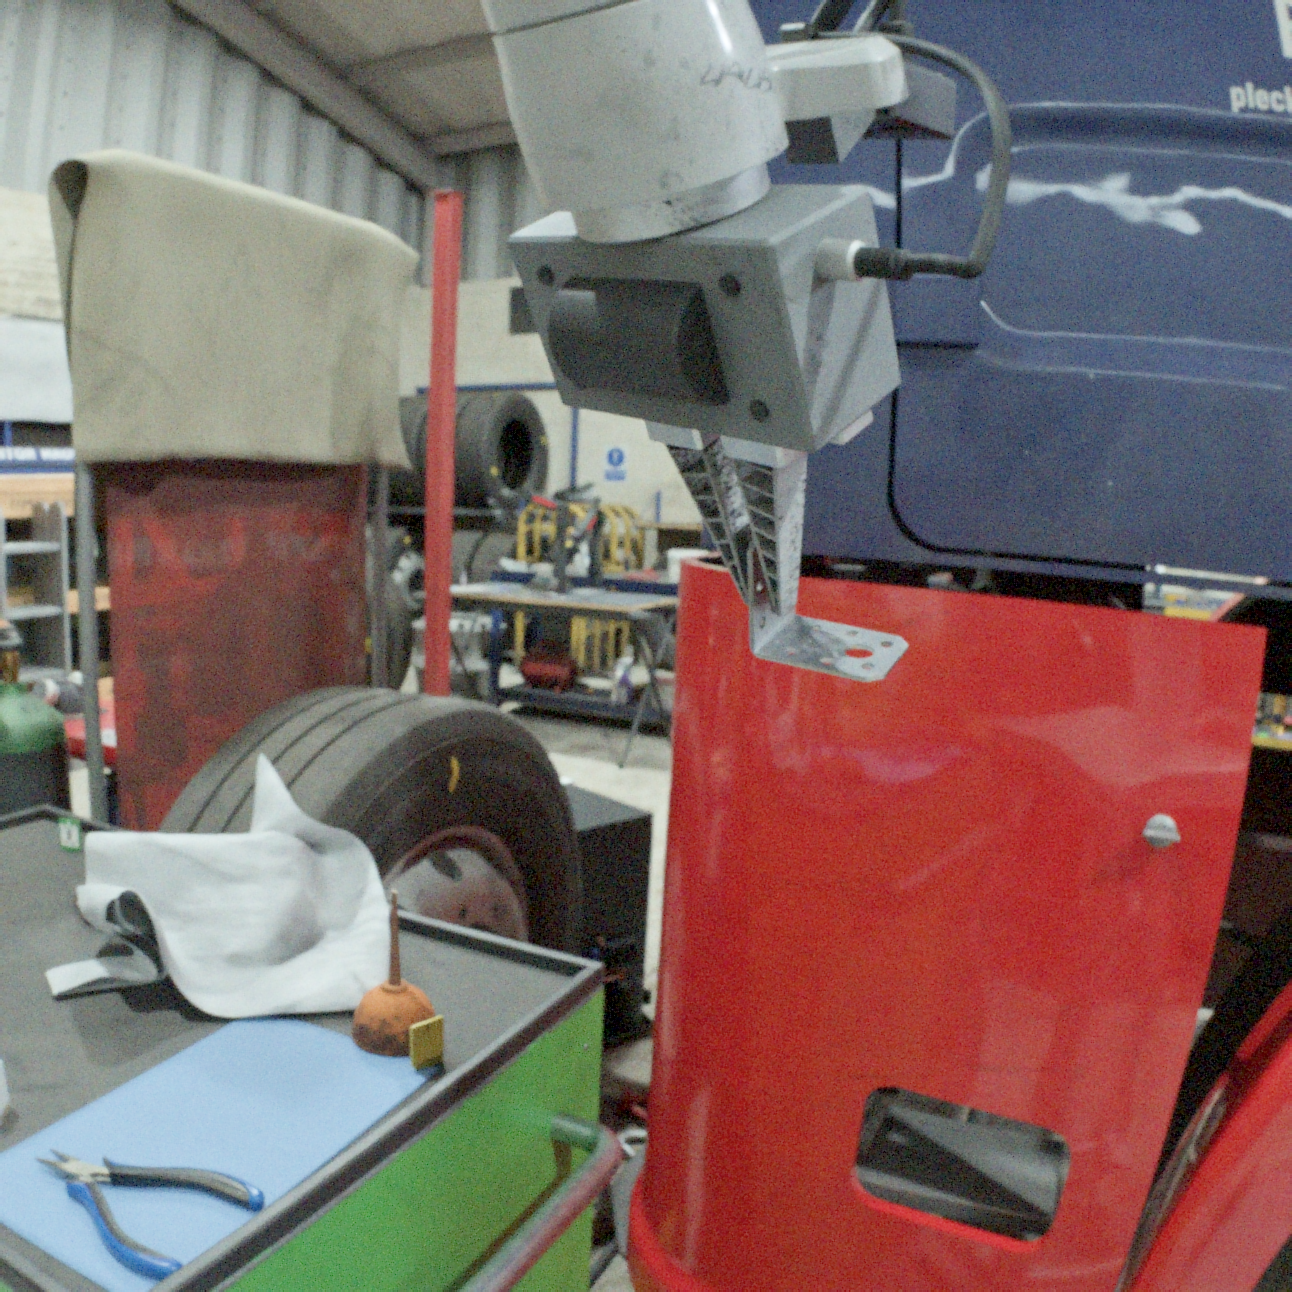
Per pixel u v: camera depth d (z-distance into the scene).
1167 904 0.751
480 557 8.176
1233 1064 0.820
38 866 0.927
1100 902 0.783
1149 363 0.760
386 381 1.974
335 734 1.567
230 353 1.665
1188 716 0.727
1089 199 0.762
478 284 8.868
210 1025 0.667
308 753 1.530
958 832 0.847
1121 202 0.750
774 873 0.951
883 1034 0.909
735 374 0.288
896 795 0.875
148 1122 0.548
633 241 0.277
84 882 0.898
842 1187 0.951
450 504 5.387
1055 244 0.783
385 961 0.735
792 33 0.300
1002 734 0.815
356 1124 0.567
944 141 0.802
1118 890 0.774
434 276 5.133
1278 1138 0.708
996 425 0.828
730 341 0.281
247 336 1.692
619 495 8.567
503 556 8.099
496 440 8.020
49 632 4.772
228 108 6.944
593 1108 0.782
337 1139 0.551
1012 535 0.837
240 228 1.626
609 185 0.259
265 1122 0.561
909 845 0.873
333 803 1.449
